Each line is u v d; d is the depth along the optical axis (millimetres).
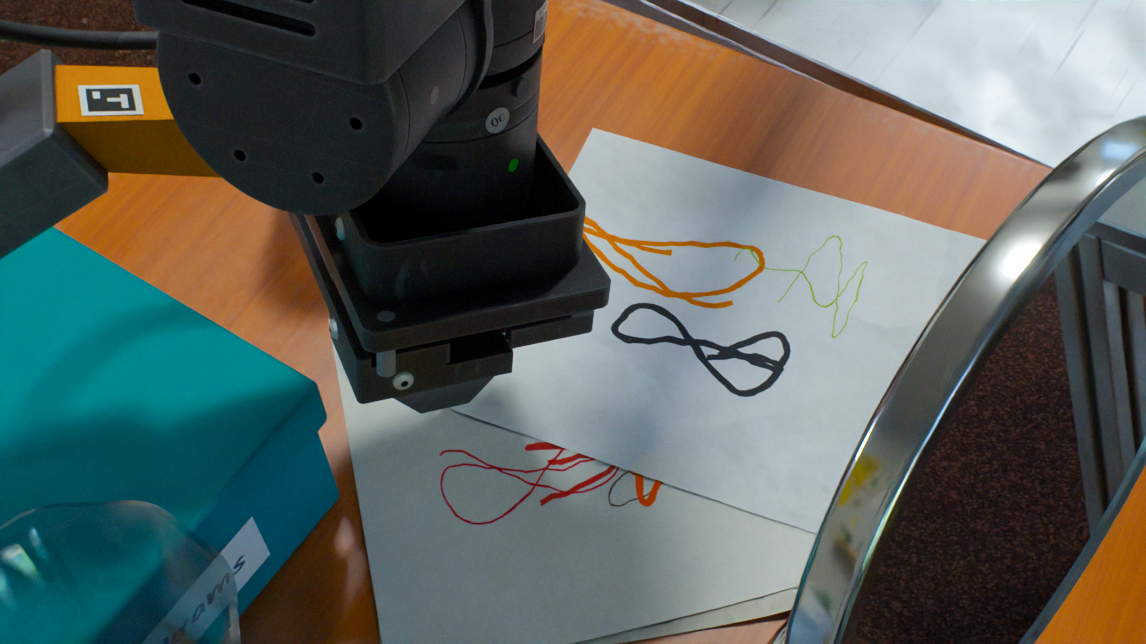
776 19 849
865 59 828
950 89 813
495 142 355
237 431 406
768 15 851
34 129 324
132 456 402
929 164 560
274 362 420
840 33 841
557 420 489
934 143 566
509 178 367
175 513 391
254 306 522
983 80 817
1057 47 832
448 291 361
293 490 440
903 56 829
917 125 572
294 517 450
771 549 459
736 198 549
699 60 595
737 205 547
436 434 487
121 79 348
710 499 471
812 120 574
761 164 561
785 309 516
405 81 277
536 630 444
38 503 393
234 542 420
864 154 563
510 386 497
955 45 834
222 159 298
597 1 618
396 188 358
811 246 534
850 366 501
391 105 274
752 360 503
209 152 298
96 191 335
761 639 443
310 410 417
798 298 519
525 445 484
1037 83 815
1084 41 835
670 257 531
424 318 352
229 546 419
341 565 460
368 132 280
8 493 395
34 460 401
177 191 555
